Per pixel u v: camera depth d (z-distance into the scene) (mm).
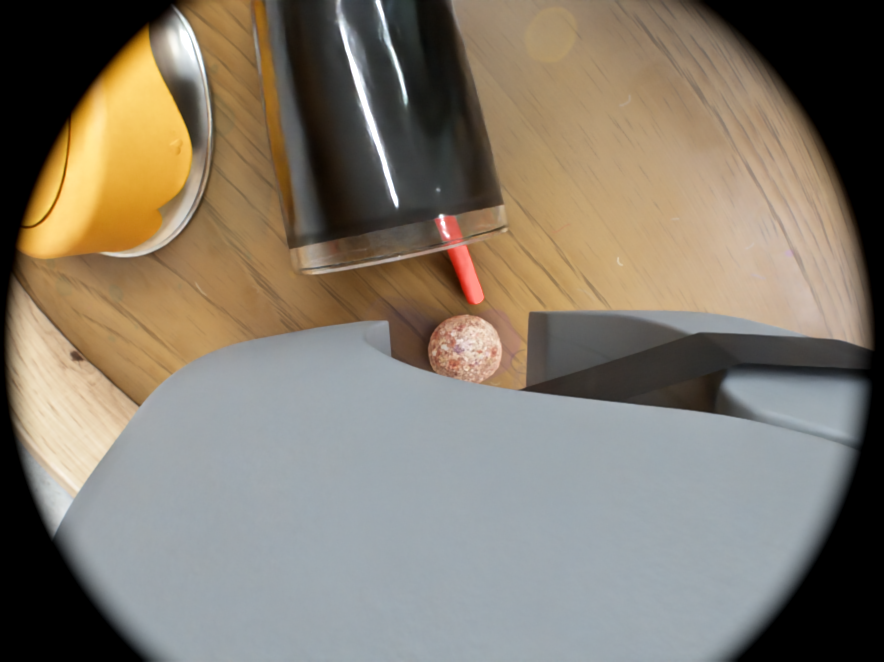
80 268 191
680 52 118
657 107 129
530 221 154
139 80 115
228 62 137
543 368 87
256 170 157
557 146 140
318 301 183
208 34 132
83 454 191
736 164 133
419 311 179
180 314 197
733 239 146
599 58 124
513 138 141
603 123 134
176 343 207
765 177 133
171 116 132
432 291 174
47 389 191
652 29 116
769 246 145
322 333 58
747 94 120
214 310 193
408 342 188
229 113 147
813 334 159
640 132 134
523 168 145
